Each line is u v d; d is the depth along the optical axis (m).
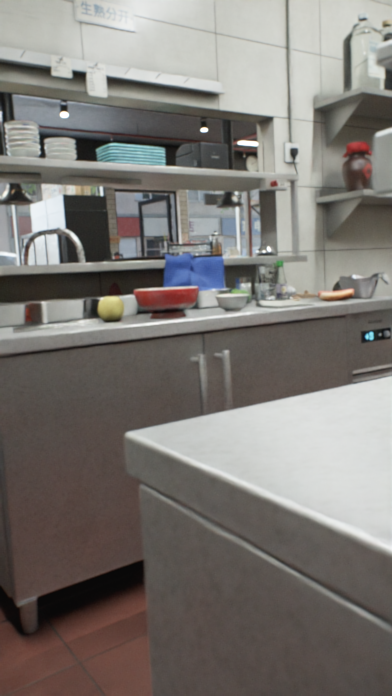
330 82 2.890
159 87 2.386
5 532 1.529
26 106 7.351
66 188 7.846
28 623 1.612
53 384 1.514
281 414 0.554
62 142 2.177
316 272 2.938
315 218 2.906
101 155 2.301
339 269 3.024
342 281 2.256
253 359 1.869
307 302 2.183
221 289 2.115
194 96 2.478
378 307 2.143
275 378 1.925
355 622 0.312
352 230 3.054
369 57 2.640
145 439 0.495
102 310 1.712
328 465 0.408
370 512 0.329
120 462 1.637
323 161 2.906
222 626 0.420
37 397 1.494
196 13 2.454
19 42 2.078
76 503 1.574
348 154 2.807
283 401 0.607
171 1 2.388
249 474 0.398
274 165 2.743
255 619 0.386
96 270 2.082
